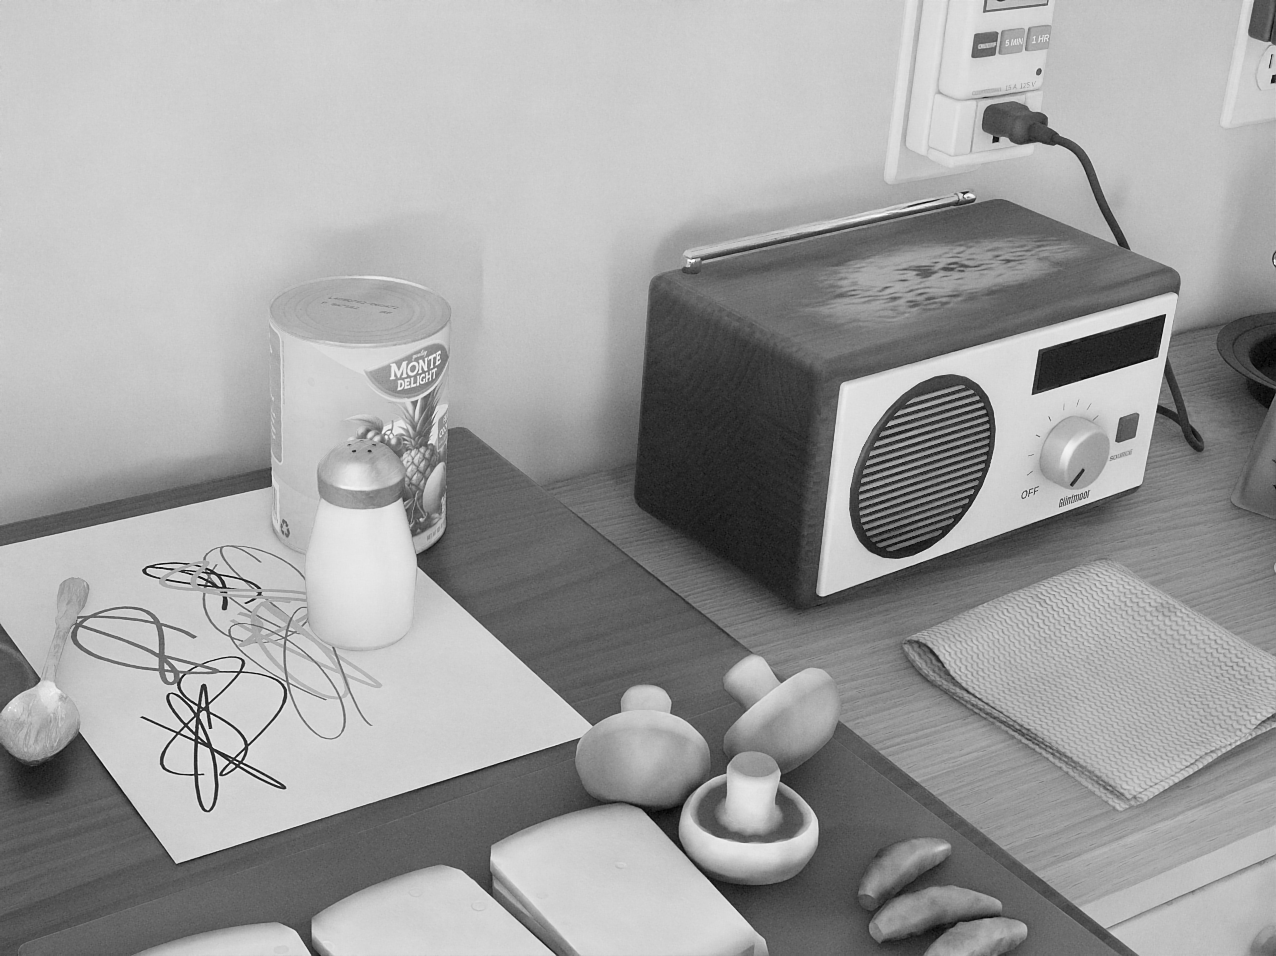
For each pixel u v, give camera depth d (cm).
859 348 95.0
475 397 107.0
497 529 93.3
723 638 86.2
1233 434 122.2
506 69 100.0
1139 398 108.2
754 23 107.1
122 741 76.8
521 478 97.9
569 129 103.4
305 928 67.1
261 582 87.7
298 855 70.4
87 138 89.7
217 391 98.3
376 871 69.9
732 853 68.9
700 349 99.8
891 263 104.9
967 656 95.6
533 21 99.7
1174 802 88.3
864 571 99.7
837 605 101.3
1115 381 106.3
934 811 76.3
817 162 113.4
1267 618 102.9
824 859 72.1
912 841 71.1
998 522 104.9
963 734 91.9
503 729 79.1
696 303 99.5
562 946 66.1
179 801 73.7
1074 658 97.2
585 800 74.3
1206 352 133.1
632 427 113.7
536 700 81.0
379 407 86.4
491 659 83.4
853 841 73.1
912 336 96.8
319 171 96.6
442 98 98.6
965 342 98.3
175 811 73.2
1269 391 124.8
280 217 96.4
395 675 81.9
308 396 86.4
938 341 97.3
